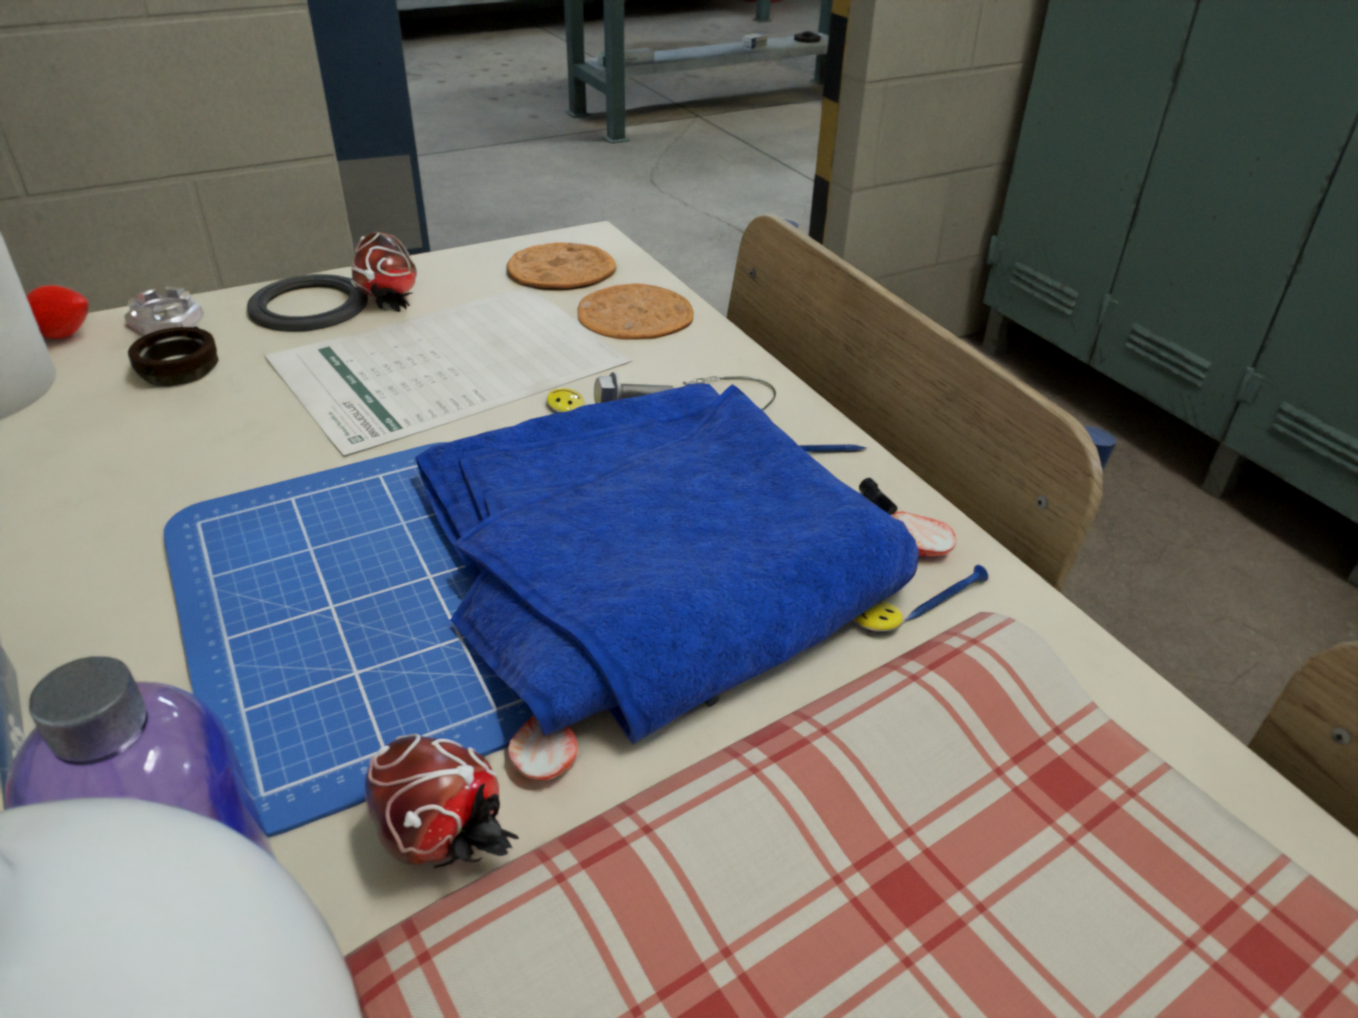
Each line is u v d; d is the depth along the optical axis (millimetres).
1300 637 1550
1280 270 1584
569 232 891
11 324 624
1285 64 1493
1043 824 401
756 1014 338
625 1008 338
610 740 438
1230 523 1777
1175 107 1668
